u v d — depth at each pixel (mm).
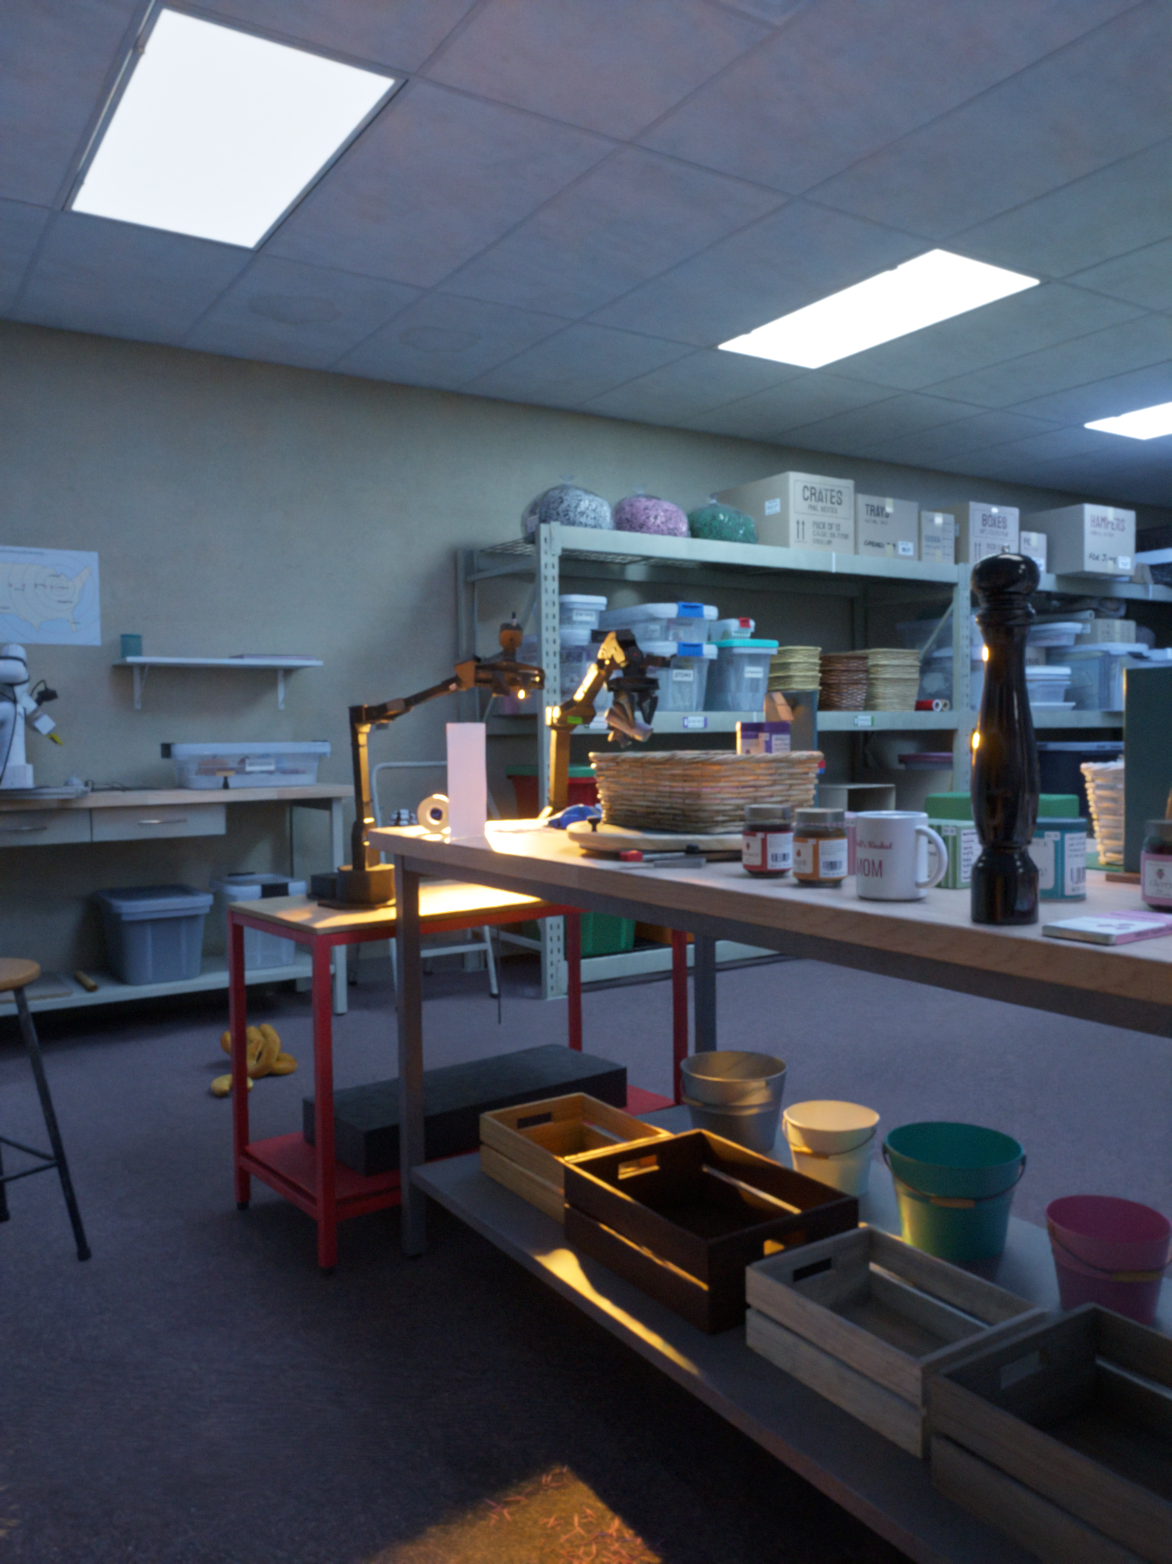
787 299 4309
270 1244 2554
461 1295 2312
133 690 4695
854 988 5001
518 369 5099
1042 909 1274
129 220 3583
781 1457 1499
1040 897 1334
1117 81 2877
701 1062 2665
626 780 2074
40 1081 2458
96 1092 3666
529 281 4106
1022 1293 1874
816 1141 2252
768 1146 2523
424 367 5053
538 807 5142
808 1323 1611
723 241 3786
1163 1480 1395
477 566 5421
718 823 1806
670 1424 1873
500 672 2457
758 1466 1763
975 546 6242
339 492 5136
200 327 4525
